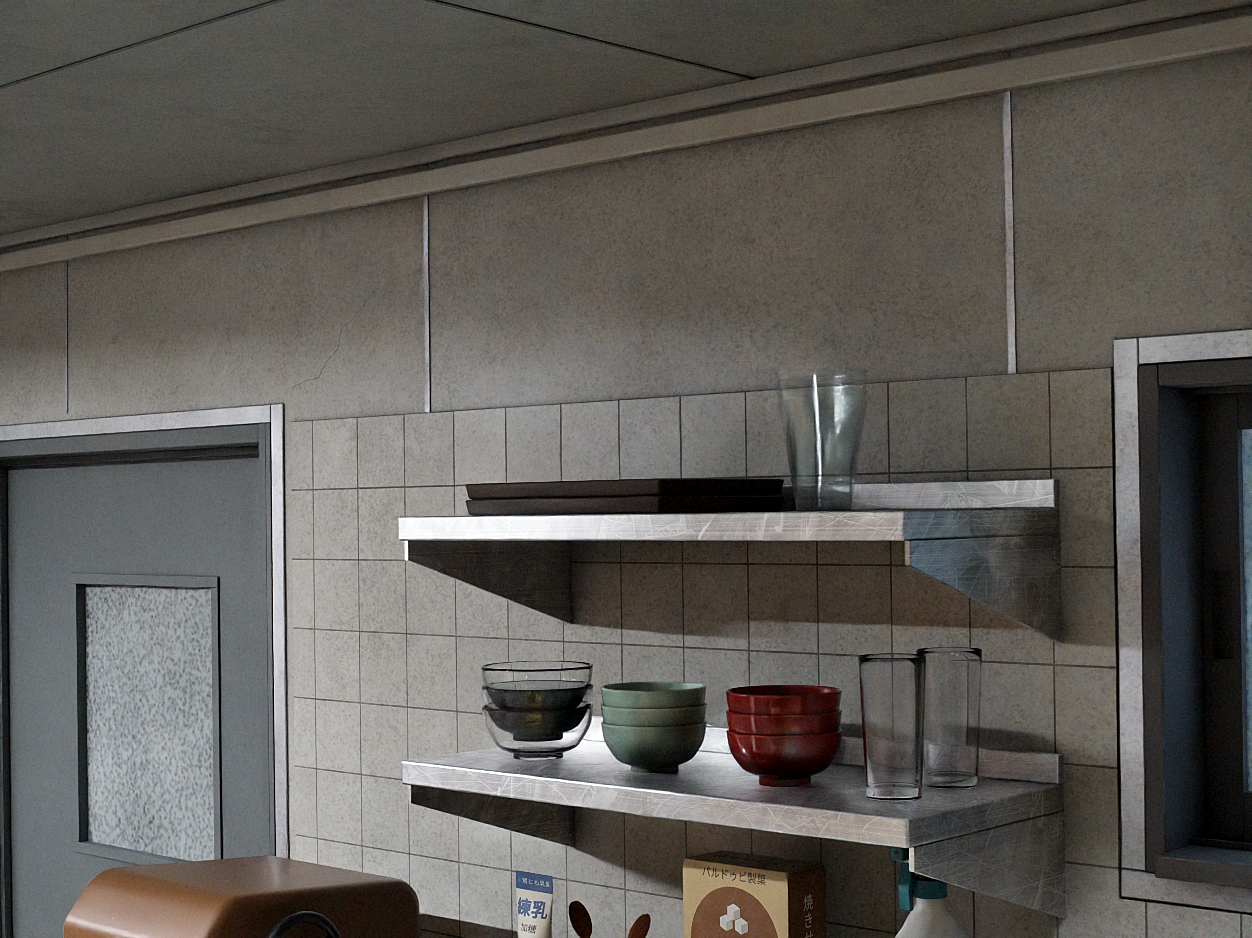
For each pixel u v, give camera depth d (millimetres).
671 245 2345
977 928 2042
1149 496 1912
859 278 2158
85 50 2061
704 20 1978
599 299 2425
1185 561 1941
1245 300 1851
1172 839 1908
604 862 2405
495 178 2525
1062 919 1974
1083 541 1962
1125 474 1932
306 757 2804
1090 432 1957
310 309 2813
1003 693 2023
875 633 2134
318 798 2785
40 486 3470
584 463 2434
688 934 2141
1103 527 1947
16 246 3369
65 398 3254
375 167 2703
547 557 2416
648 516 1984
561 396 2469
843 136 2174
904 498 2095
